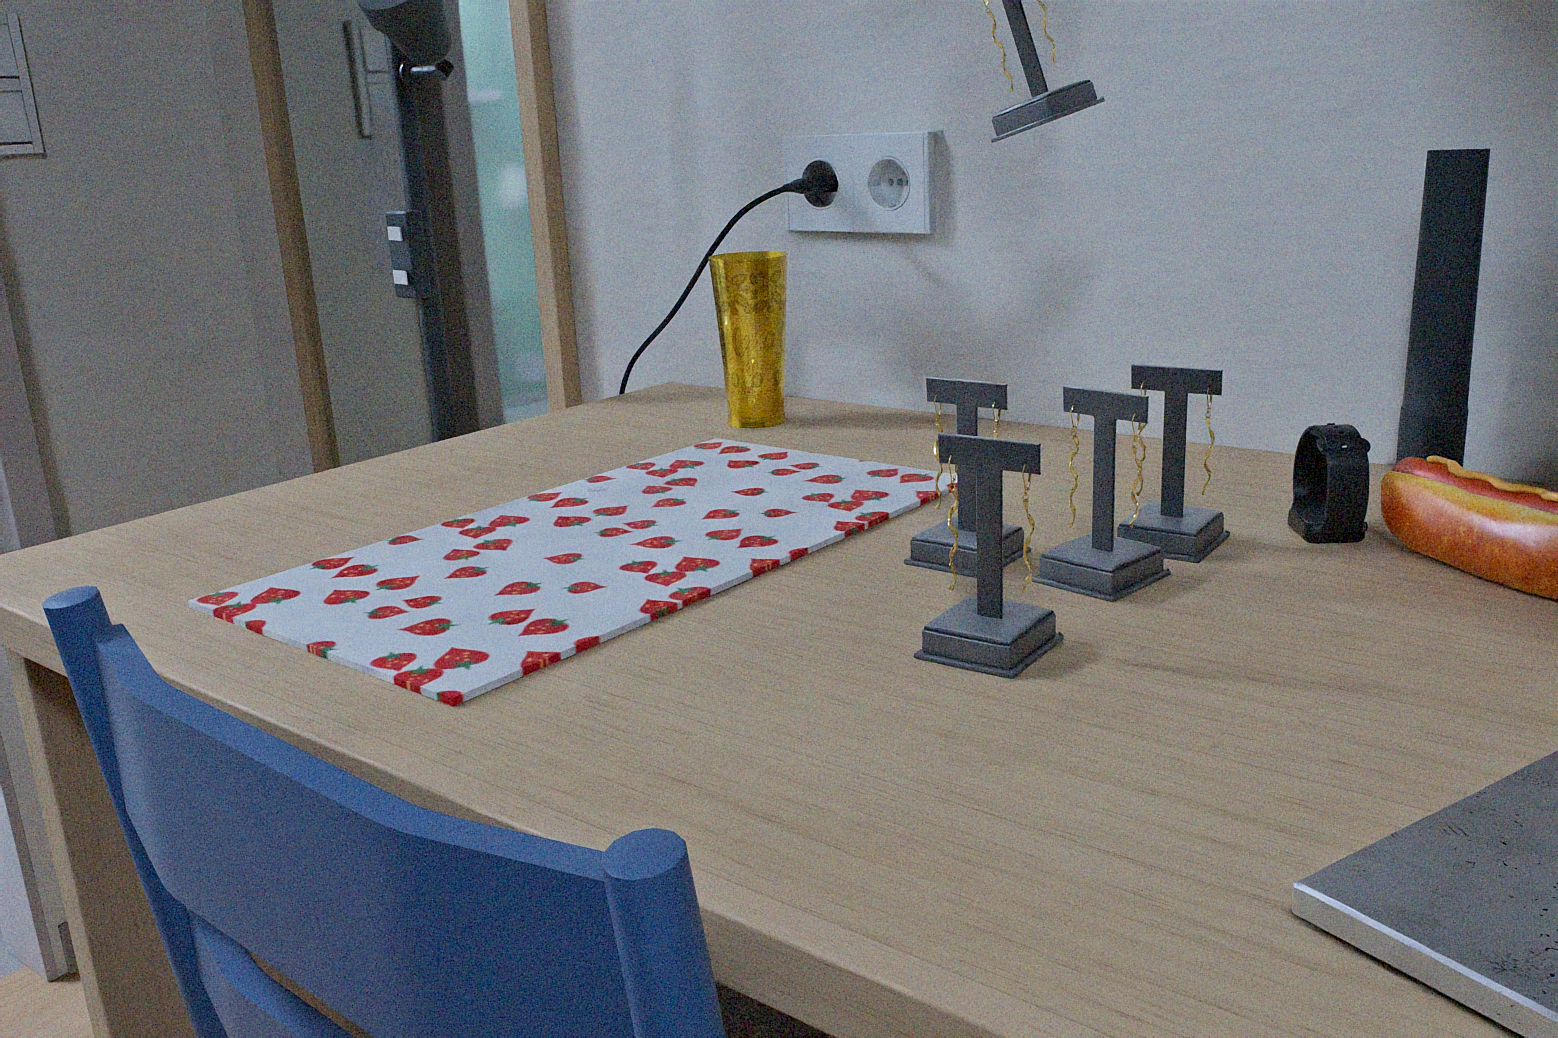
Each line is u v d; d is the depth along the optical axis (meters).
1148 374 0.782
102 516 1.706
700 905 0.463
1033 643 0.647
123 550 0.891
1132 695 0.604
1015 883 0.464
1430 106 0.874
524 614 0.726
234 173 1.761
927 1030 0.410
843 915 0.451
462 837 0.419
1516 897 0.416
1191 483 0.922
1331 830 0.487
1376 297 0.924
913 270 1.151
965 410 0.769
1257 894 0.451
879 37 1.114
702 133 1.256
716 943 0.462
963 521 0.789
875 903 0.457
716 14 1.211
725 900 0.463
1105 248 1.038
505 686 0.647
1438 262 0.849
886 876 0.472
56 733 0.903
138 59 1.658
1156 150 0.993
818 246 1.206
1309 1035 0.383
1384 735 0.556
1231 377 1.002
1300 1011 0.393
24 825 1.688
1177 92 0.973
